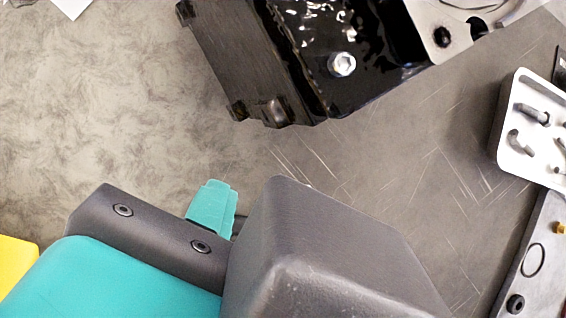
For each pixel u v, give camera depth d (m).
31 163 0.359
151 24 0.371
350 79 0.175
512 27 0.471
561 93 0.462
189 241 0.087
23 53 0.343
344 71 0.166
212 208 0.122
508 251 0.513
